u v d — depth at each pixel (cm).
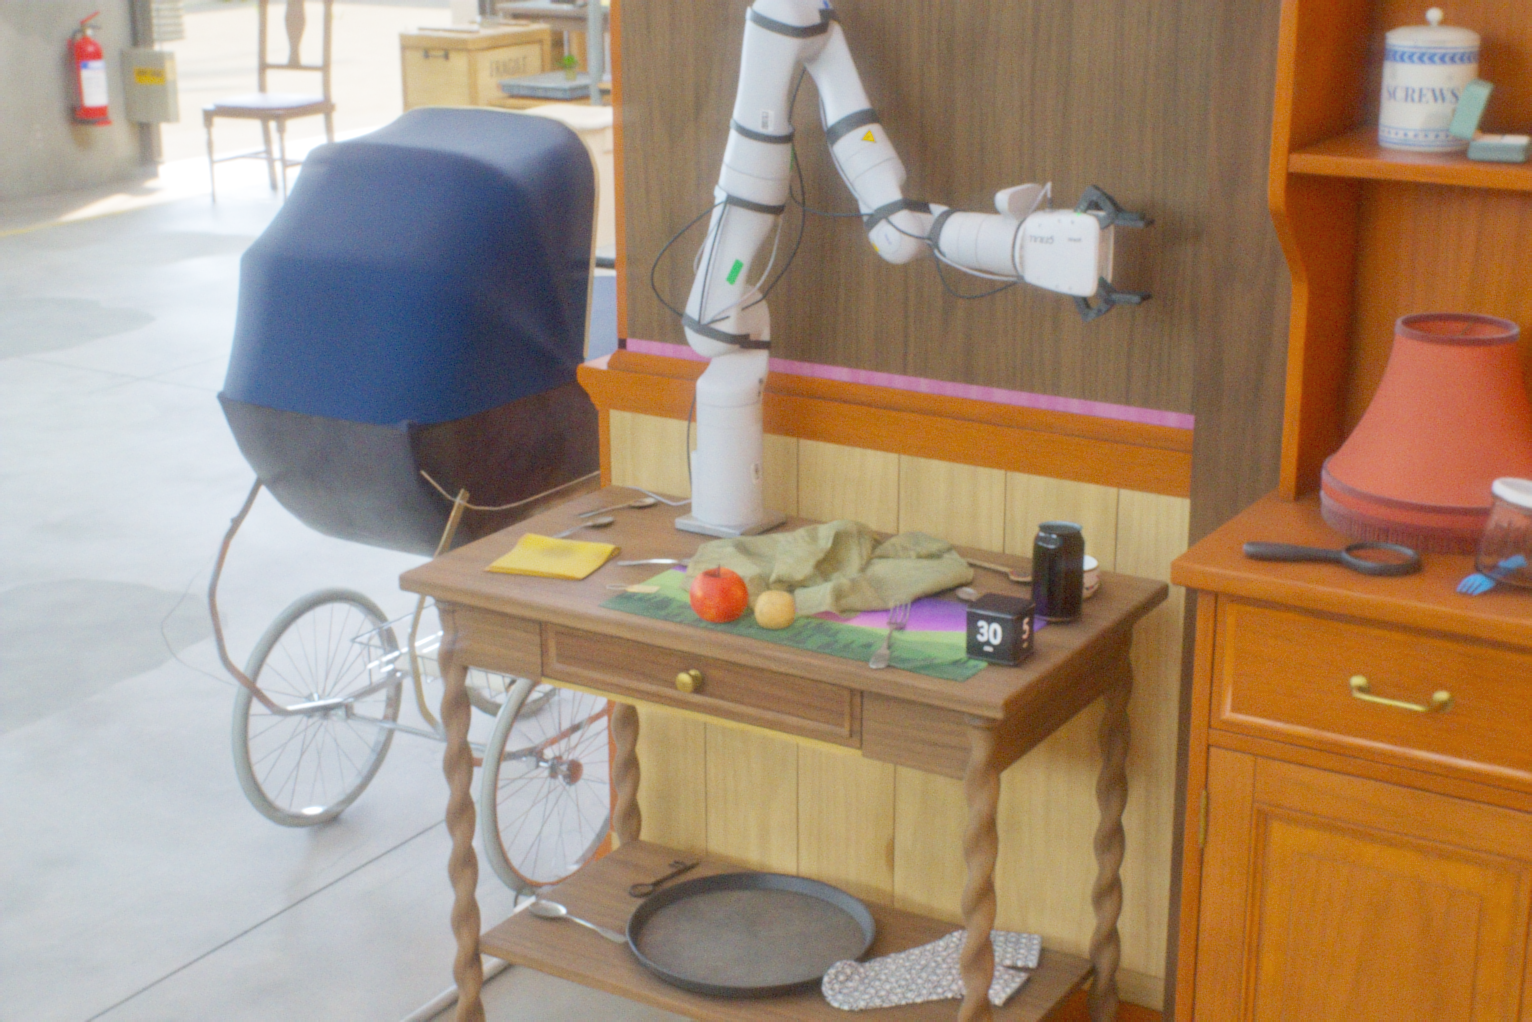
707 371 323.7
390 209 351.2
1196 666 260.2
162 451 645.0
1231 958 267.5
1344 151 256.9
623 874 346.4
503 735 359.9
